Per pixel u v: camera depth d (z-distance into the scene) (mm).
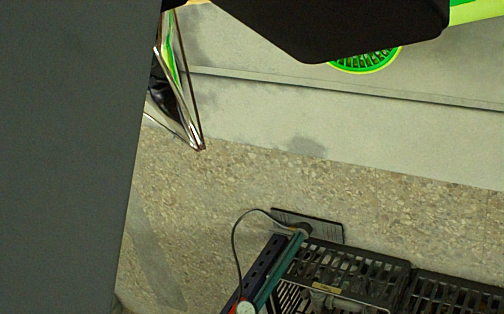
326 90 511
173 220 2297
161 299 2779
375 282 1751
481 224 1573
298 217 1900
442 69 450
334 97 509
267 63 529
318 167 1737
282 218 1942
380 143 516
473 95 450
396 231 1746
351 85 499
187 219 2245
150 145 2067
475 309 1638
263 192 1929
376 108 495
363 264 1817
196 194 2116
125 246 2623
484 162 476
